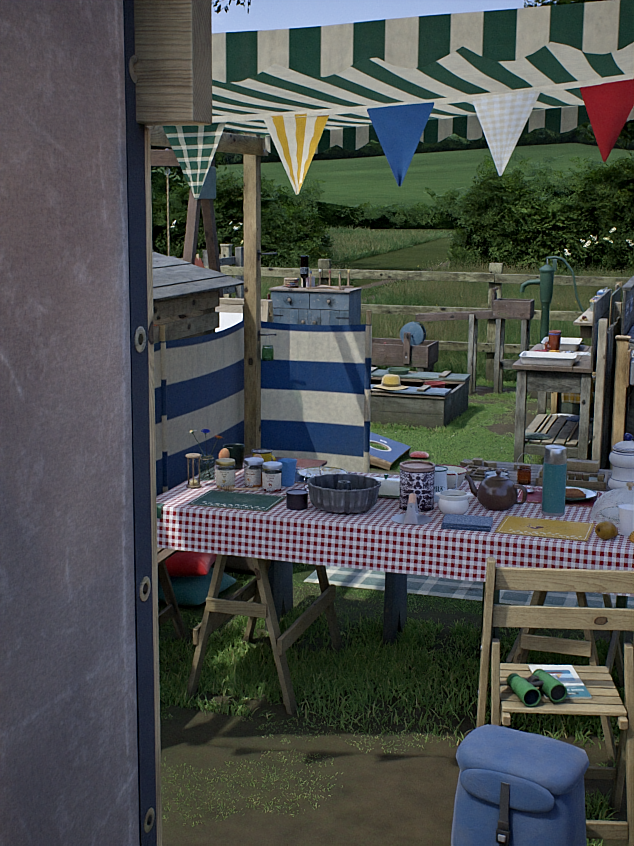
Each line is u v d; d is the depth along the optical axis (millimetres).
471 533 3984
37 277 959
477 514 4222
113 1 1051
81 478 1053
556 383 7796
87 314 1041
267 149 6598
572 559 3866
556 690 3366
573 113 5749
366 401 6832
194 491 4511
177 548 4279
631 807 3292
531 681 3415
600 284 11471
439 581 5843
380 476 4777
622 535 3976
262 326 6957
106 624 1118
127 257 1108
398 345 11361
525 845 2918
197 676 4463
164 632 5142
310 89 3959
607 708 3347
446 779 3872
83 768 1095
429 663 4794
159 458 5981
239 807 3684
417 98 4368
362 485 4367
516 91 2789
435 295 18682
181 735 4169
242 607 4309
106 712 1131
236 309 8504
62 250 993
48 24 950
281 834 3531
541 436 8026
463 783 2966
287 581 5302
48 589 1014
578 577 3303
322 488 4155
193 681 4439
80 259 1023
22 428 956
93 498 1076
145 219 1136
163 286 6077
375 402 9687
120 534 1132
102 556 1101
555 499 4184
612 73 4171
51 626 1023
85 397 1048
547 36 2848
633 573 3286
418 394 9594
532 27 2850
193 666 4427
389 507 4305
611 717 4250
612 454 4350
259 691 4473
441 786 3826
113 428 1103
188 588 5437
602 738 4174
